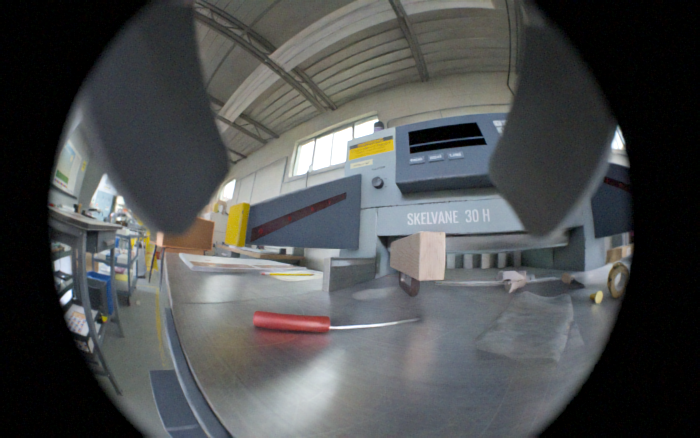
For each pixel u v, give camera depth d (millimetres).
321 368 93
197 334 93
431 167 432
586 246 140
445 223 460
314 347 123
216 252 2749
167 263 293
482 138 367
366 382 79
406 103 1803
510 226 343
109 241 383
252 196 3375
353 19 870
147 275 1852
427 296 305
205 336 95
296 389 67
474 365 73
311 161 2632
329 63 1670
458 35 879
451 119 452
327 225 454
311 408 53
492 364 65
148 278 1753
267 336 128
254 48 1097
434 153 443
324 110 2205
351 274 420
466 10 488
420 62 1291
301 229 373
